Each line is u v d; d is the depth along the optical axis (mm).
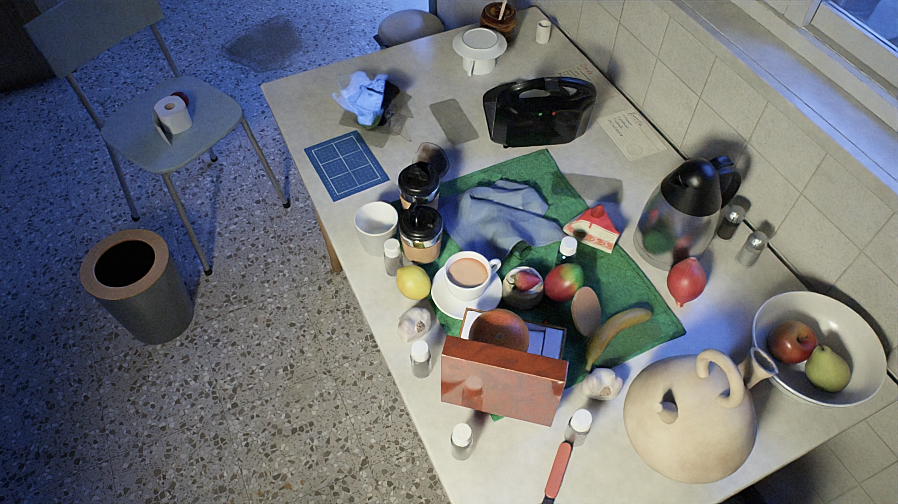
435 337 1176
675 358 954
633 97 1577
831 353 1047
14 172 2467
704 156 1413
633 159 1445
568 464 1037
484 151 1461
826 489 1416
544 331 1118
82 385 1936
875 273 1107
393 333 1181
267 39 2967
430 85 1600
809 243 1222
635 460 1040
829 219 1159
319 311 2093
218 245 2254
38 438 1836
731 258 1282
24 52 2621
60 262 2210
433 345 1167
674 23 1352
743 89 1241
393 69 1637
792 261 1279
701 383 896
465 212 1317
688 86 1382
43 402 1902
